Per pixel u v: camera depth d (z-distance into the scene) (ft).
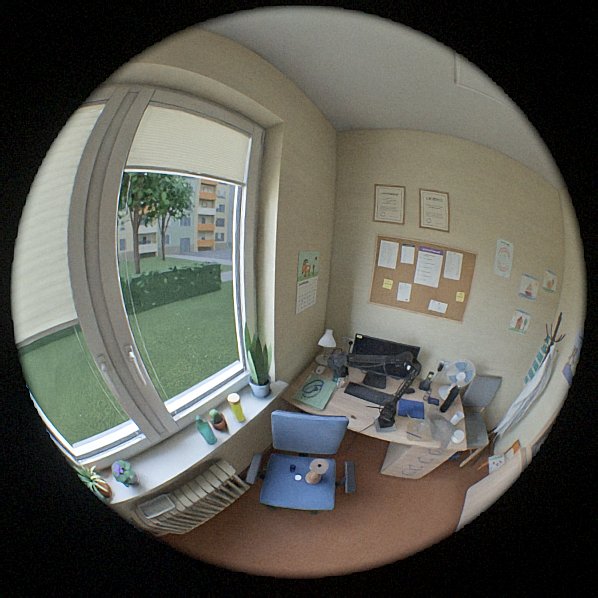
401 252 4.030
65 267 0.590
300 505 1.640
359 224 4.485
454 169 2.605
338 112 2.949
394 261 4.179
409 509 1.287
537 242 1.369
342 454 3.916
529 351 1.794
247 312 3.112
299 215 3.303
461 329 3.441
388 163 3.572
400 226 3.915
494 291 2.712
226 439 2.121
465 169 2.402
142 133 0.850
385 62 0.810
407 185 3.505
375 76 1.319
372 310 4.818
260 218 2.931
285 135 2.351
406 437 2.426
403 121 2.599
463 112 1.088
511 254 2.177
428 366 4.116
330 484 2.143
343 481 2.096
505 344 2.523
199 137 1.524
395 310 4.455
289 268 3.382
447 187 2.910
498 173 1.727
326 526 1.419
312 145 3.111
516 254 2.056
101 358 0.986
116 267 1.162
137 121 0.670
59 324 0.516
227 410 2.750
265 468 3.254
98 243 0.915
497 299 2.671
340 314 5.383
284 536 1.082
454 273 3.341
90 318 0.909
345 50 0.757
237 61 0.836
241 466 3.002
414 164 3.202
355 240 4.654
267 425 3.800
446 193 2.950
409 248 3.890
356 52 0.752
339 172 4.358
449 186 2.868
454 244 3.220
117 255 1.201
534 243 1.475
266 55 0.978
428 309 3.904
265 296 3.248
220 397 2.765
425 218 3.485
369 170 3.909
